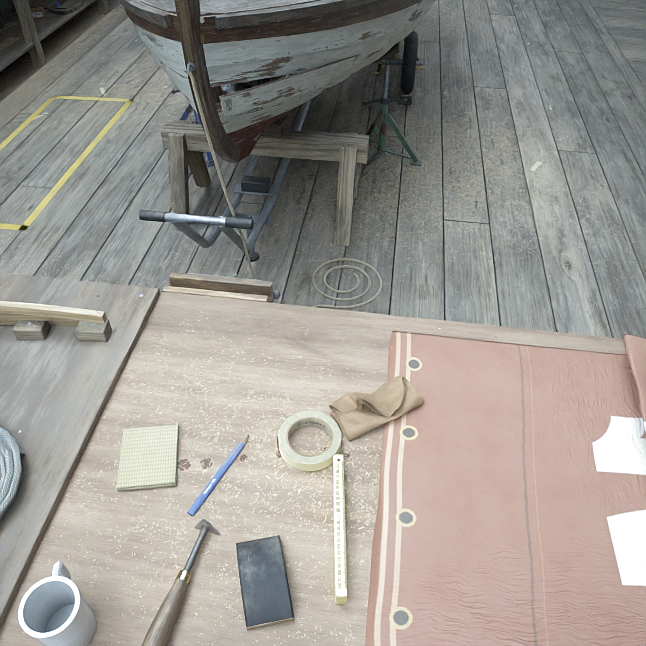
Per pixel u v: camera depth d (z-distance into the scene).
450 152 3.274
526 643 0.789
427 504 0.941
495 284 2.491
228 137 1.936
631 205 2.923
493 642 0.792
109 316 1.234
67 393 1.089
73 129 3.467
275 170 3.129
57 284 1.306
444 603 0.832
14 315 1.169
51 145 3.330
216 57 1.635
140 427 1.059
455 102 3.730
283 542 0.909
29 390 1.093
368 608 0.833
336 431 1.026
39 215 2.837
